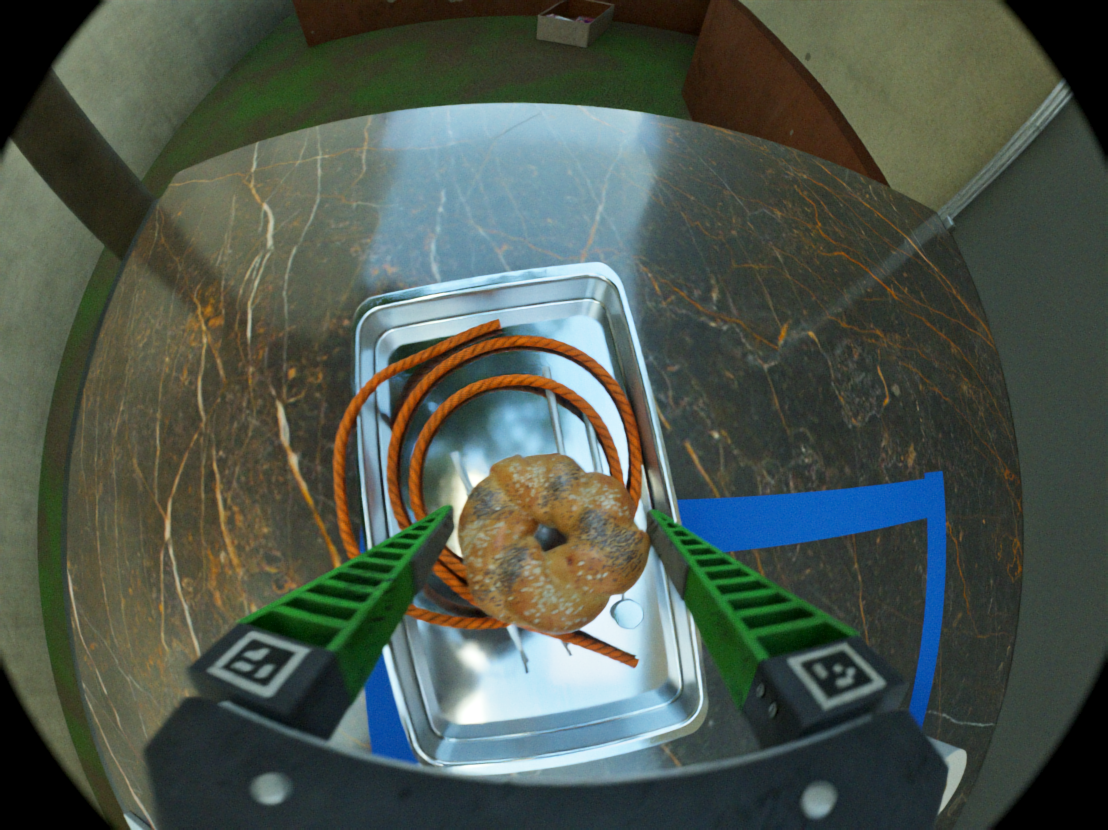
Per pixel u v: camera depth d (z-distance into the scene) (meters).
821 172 0.391
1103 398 0.140
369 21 1.815
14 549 0.587
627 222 0.336
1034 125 0.143
